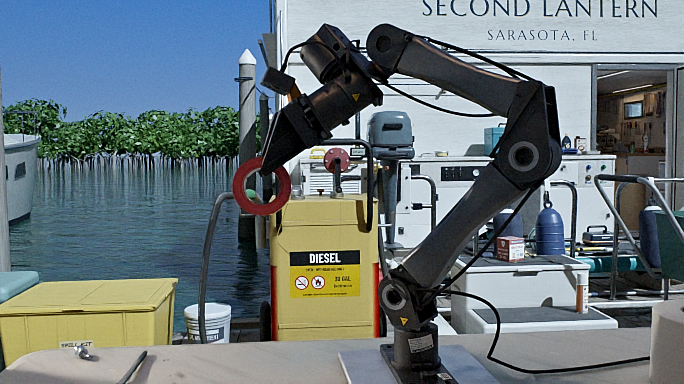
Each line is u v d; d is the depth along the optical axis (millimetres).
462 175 5290
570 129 5911
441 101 5793
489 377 840
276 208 850
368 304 2584
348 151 5752
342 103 863
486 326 2605
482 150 5854
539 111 726
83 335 2345
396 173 3409
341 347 1012
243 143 9934
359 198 2640
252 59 9880
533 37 5831
